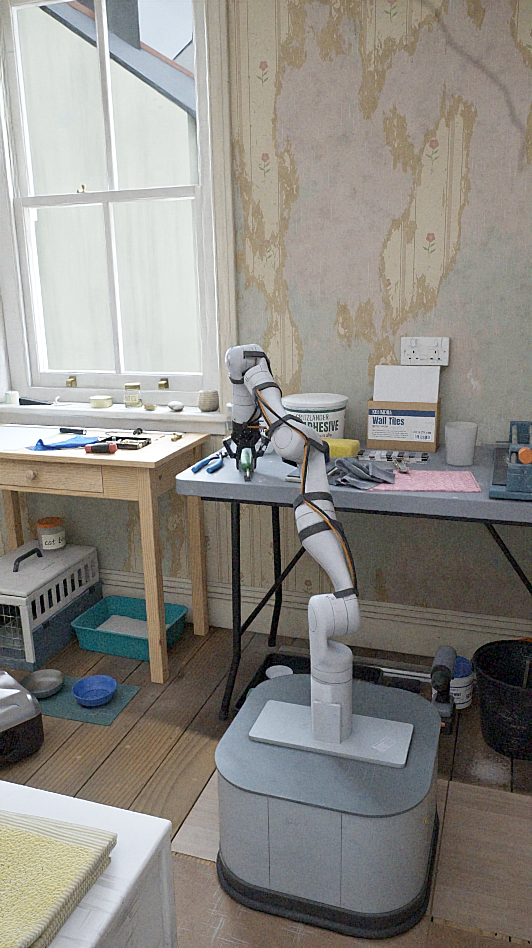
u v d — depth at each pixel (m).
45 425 2.781
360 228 2.286
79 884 0.591
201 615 2.729
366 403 2.421
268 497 1.926
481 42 2.053
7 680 2.135
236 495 1.955
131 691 2.384
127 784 1.948
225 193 2.377
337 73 2.194
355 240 2.300
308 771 1.523
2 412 2.864
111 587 2.925
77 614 2.759
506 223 2.148
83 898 0.602
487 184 2.139
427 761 1.545
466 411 2.322
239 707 2.239
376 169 2.227
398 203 2.231
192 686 2.411
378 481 1.889
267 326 2.464
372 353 2.372
